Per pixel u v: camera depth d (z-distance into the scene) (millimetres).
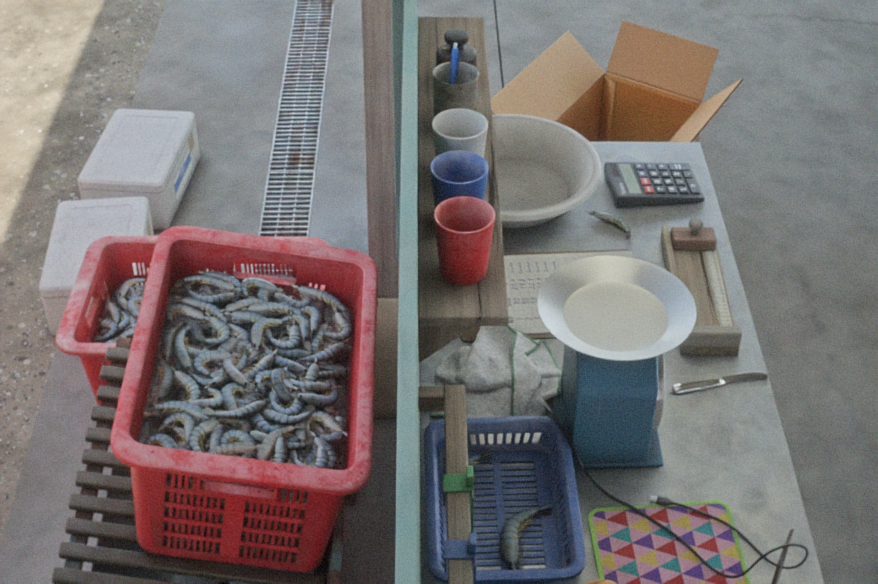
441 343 1858
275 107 4279
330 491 2090
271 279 2554
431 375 2143
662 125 3853
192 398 2261
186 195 3905
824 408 3243
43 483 3027
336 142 4123
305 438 2245
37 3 4867
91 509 2346
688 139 3404
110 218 3540
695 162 2616
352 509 2987
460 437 1668
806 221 3837
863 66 4548
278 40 4621
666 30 4706
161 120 3914
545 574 1775
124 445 2057
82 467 3069
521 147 2601
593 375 1891
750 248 3734
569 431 1991
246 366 2353
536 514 1917
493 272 1871
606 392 1892
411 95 1951
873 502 3005
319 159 4050
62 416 3197
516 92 3608
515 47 4590
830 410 3238
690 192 2512
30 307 3507
